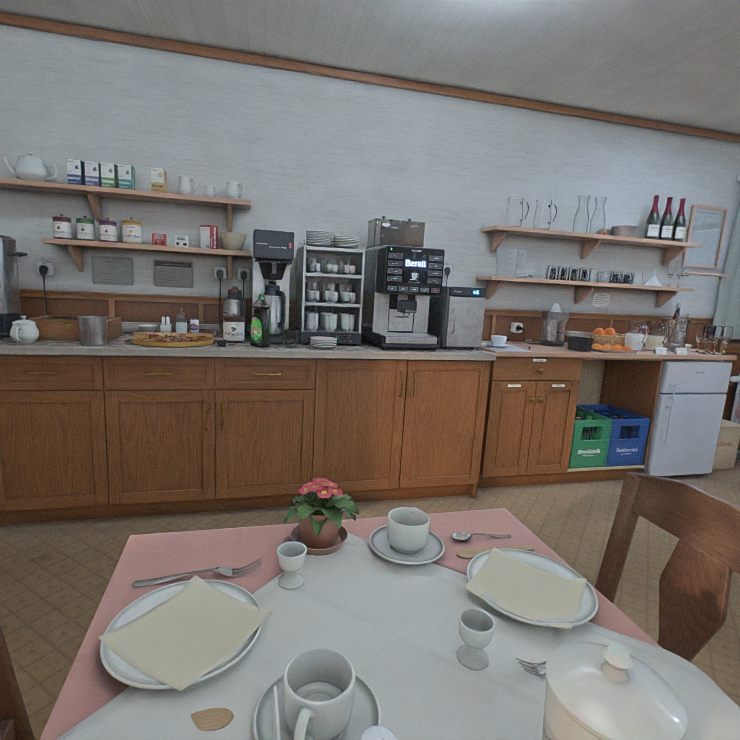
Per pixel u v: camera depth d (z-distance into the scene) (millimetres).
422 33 2373
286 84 2781
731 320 3819
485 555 876
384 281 2543
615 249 3519
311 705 491
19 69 2465
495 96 3056
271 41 2534
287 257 2515
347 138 2919
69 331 2335
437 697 589
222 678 599
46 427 2227
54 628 1672
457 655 653
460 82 2914
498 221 3256
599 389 3678
